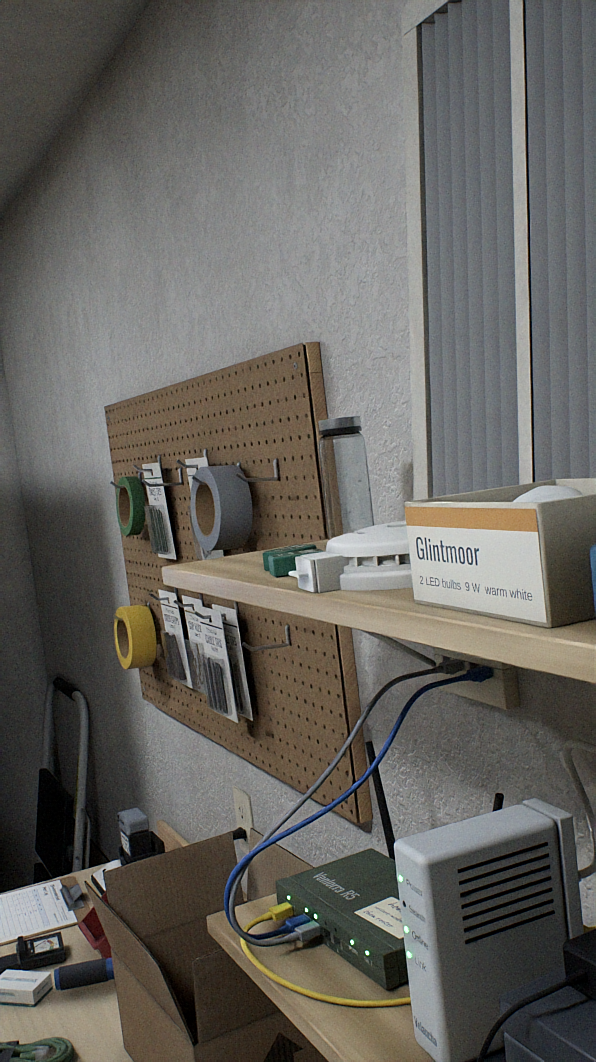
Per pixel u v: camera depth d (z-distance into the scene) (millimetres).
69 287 2254
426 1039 758
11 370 2966
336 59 1114
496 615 550
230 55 1351
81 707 2656
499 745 1021
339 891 999
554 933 770
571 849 774
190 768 1957
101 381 2130
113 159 1852
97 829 2800
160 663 1956
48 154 2253
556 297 768
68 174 2132
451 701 1090
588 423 753
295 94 1208
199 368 1615
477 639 542
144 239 1762
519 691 978
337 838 1400
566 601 511
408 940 763
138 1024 1358
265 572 877
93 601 2468
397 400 1101
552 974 702
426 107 908
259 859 1496
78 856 2637
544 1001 671
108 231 1940
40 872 2907
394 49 1013
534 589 515
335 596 696
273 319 1348
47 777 2885
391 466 1132
